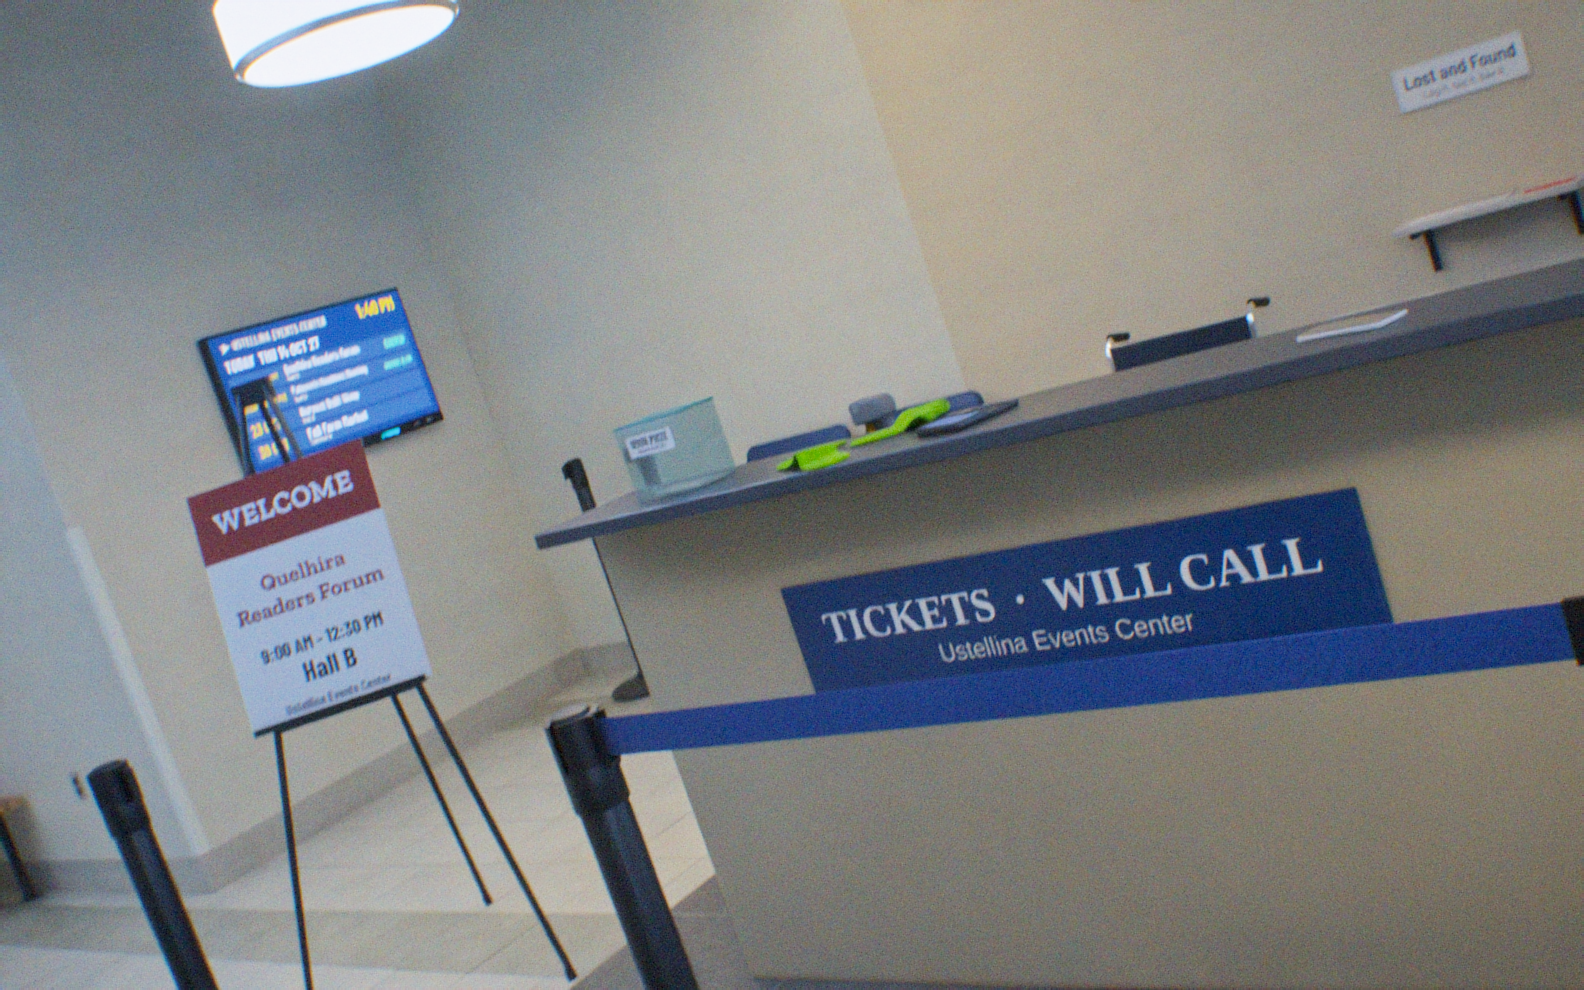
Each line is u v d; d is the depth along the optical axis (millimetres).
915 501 2729
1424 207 4377
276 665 3710
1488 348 2106
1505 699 2233
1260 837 2532
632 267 6129
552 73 6071
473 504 6677
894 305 5490
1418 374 2171
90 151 5583
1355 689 2363
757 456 5936
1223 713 2505
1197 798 2579
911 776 2919
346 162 6474
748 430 6037
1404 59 4290
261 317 6026
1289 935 2554
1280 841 2513
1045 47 4886
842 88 5350
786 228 5656
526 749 6041
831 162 5464
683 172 5848
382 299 6402
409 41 4212
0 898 6438
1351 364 2074
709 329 6000
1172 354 4632
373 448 6328
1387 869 2418
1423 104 4291
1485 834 2309
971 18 5000
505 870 4637
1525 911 2307
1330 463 2282
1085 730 2667
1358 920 2473
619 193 6056
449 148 6513
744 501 2757
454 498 6604
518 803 5318
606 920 3963
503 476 6835
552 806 5147
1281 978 2587
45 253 5384
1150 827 2649
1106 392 2398
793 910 3208
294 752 5798
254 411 5844
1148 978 2744
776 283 5754
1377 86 4353
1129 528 2498
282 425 3795
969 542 2689
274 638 3720
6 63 5386
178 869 5540
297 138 6303
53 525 5337
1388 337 2036
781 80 5481
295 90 6336
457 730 6387
